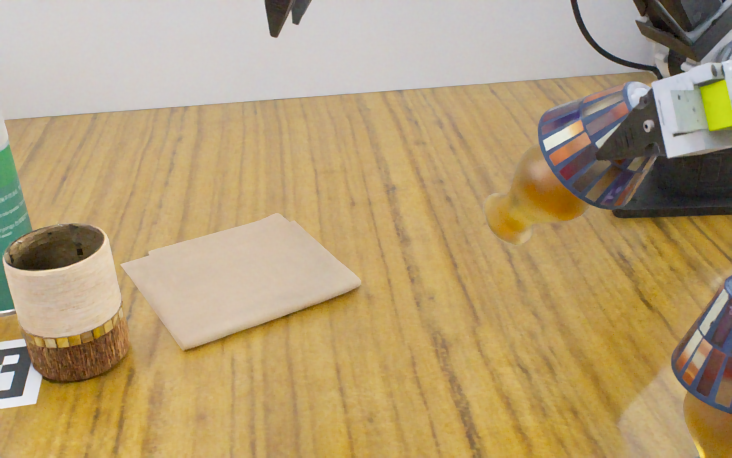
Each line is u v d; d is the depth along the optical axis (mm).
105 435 571
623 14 1157
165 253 787
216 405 594
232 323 664
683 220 806
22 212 691
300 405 591
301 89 1159
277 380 616
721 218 807
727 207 808
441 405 584
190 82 1137
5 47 1087
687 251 755
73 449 560
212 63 1127
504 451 542
